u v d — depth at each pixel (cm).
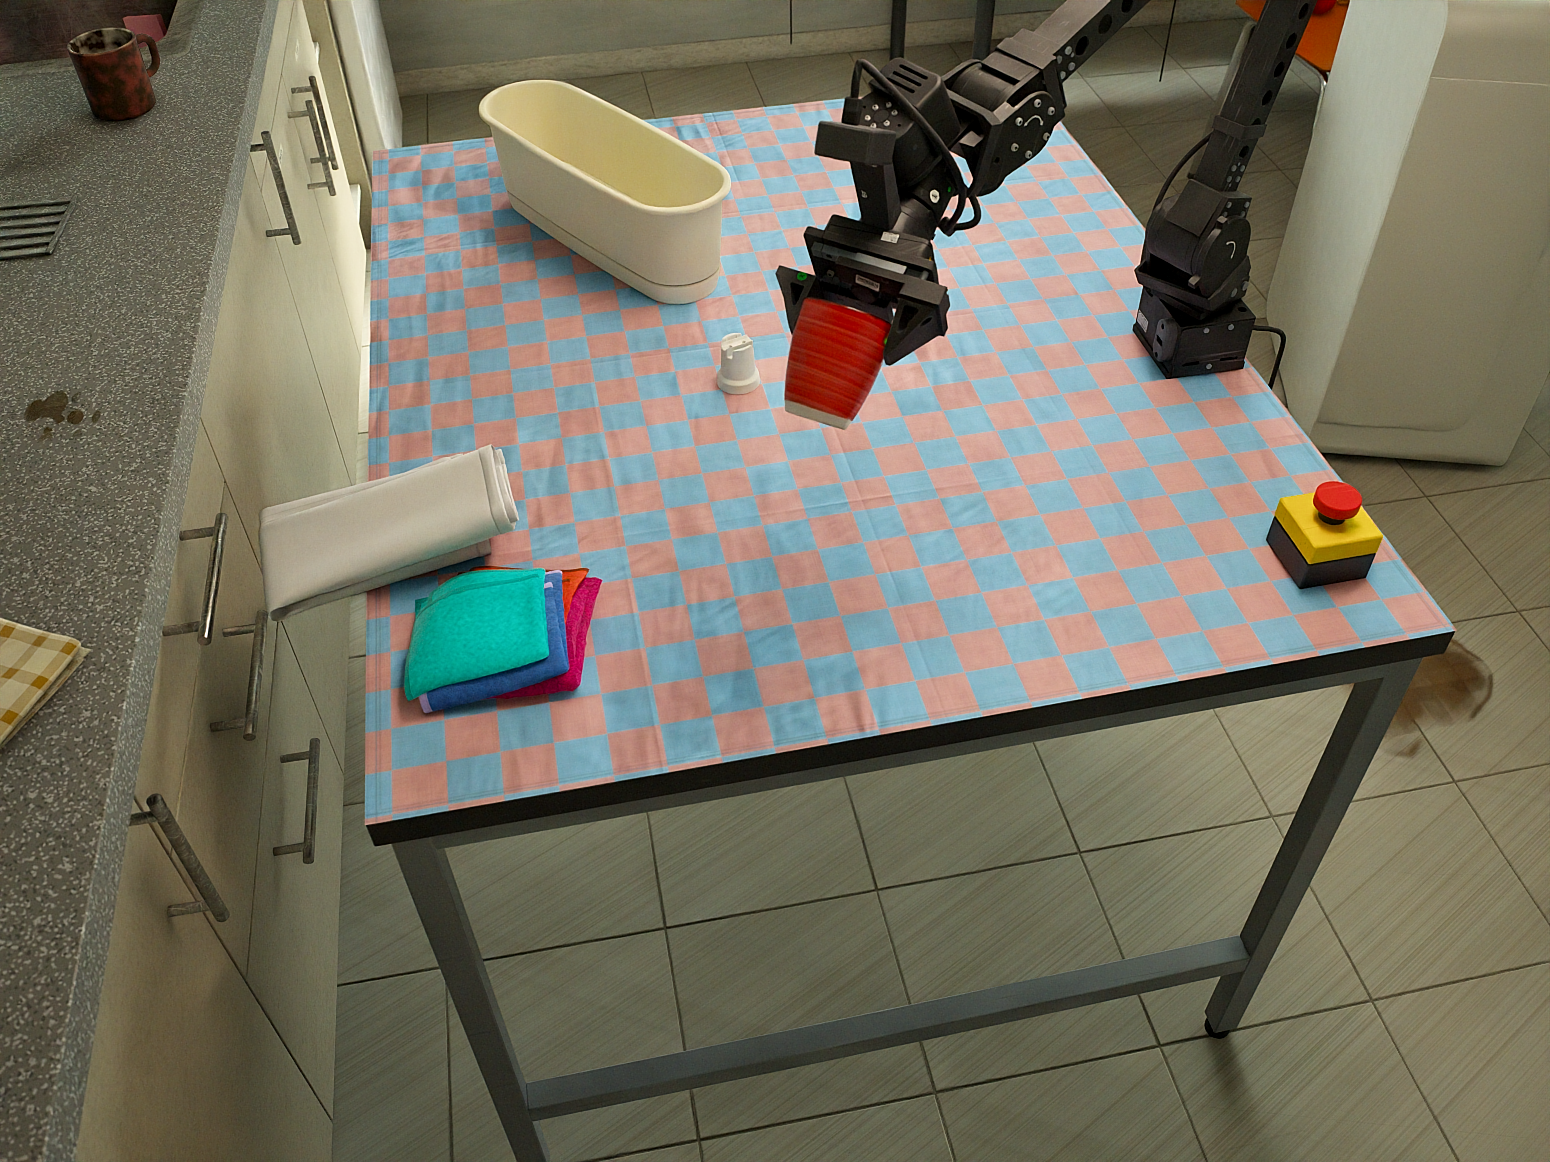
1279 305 275.9
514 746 108.2
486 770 106.5
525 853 193.7
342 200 259.3
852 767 112.7
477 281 157.1
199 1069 110.6
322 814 168.7
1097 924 184.4
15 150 157.1
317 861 162.4
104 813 89.2
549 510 128.4
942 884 189.3
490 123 157.6
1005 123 99.4
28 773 91.6
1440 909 185.1
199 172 152.2
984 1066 170.2
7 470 114.8
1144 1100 166.6
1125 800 199.0
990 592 119.9
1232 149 127.4
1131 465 132.1
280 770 151.6
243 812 134.8
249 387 163.5
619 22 367.4
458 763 107.0
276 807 147.5
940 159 99.1
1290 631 116.1
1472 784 200.1
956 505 128.2
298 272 204.9
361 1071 170.4
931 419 137.6
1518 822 195.1
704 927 184.9
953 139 98.9
